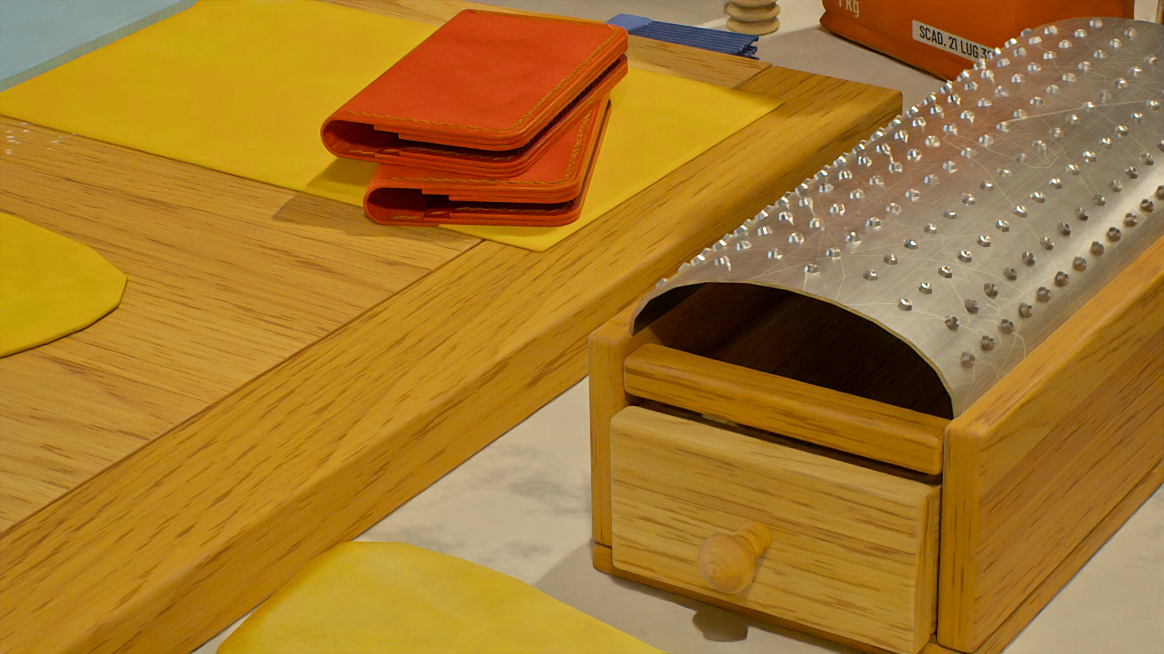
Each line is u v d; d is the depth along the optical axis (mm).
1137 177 754
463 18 957
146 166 922
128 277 846
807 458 683
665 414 706
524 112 880
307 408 768
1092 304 717
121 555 701
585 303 825
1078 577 729
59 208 893
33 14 1039
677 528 705
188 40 1023
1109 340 712
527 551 747
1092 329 705
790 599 694
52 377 788
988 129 763
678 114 949
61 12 1040
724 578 676
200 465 741
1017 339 688
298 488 729
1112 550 741
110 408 771
